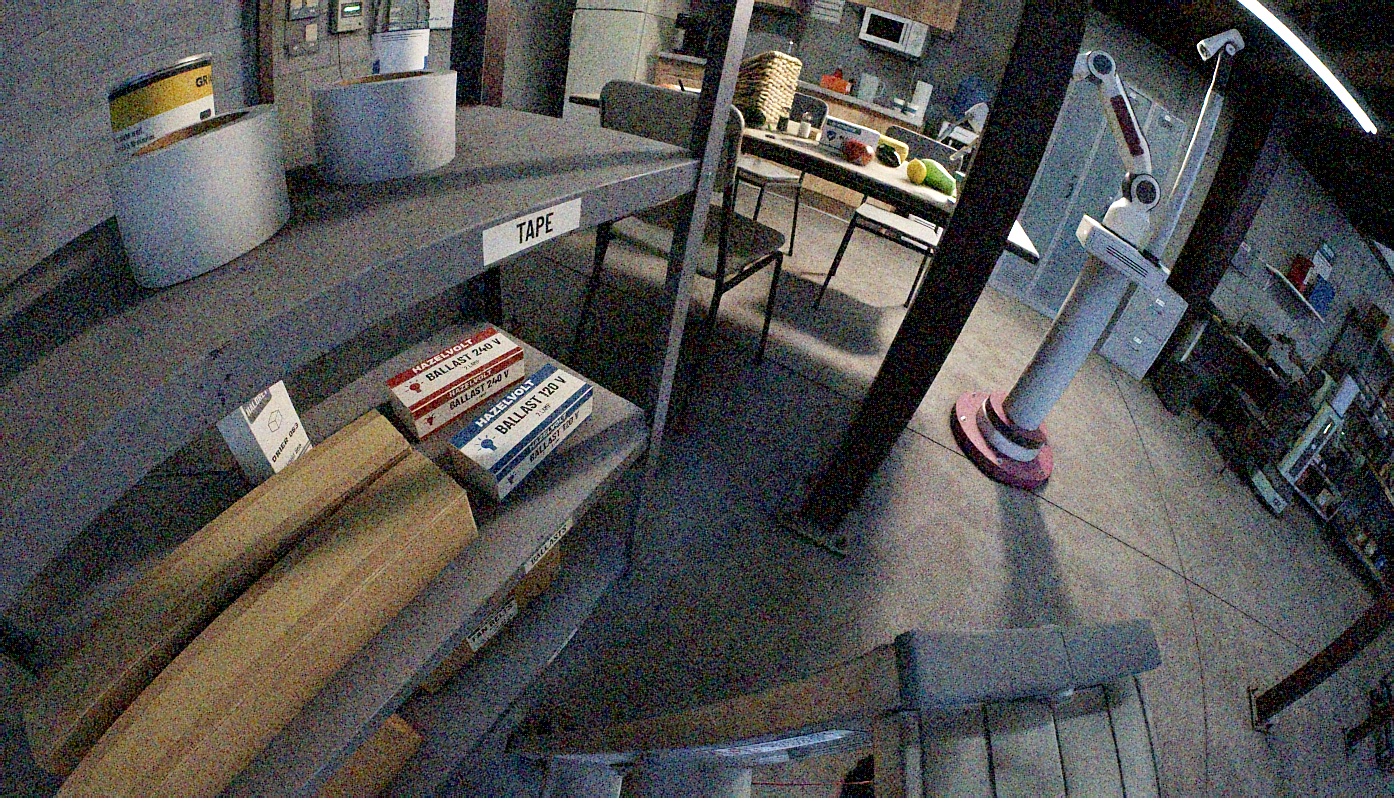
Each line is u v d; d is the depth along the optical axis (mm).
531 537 490
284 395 417
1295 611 898
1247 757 441
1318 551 1300
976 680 151
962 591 1041
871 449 955
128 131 140
